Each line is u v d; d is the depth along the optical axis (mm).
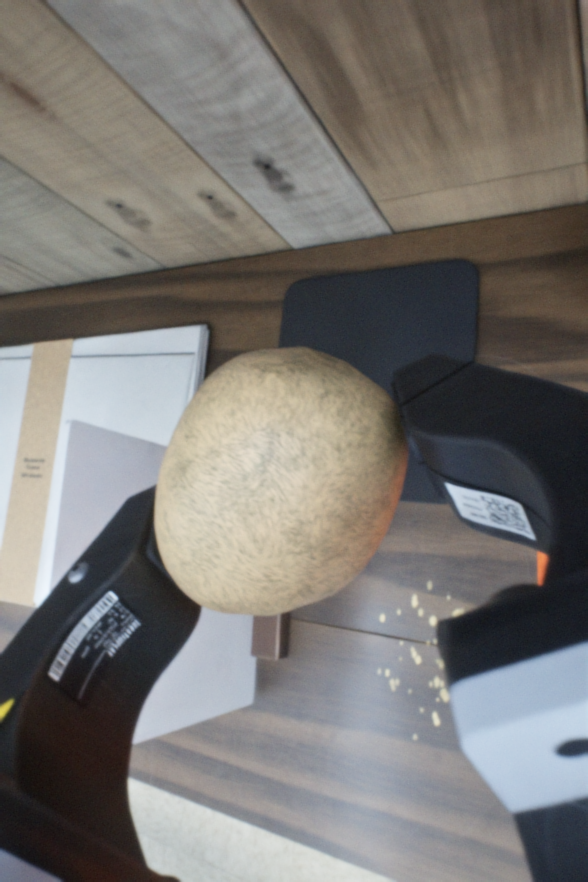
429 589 412
